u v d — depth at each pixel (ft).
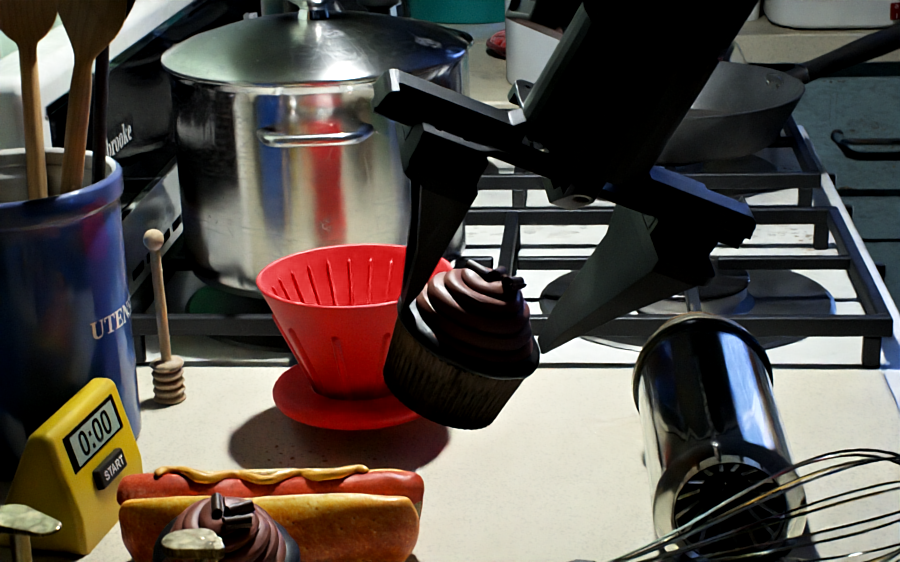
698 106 5.393
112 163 3.025
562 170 2.082
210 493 2.575
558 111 2.019
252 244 3.723
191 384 3.379
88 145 3.700
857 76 6.975
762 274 4.195
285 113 3.591
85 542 2.684
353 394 3.078
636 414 3.167
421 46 3.734
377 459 3.009
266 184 3.658
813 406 3.178
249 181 3.670
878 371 3.338
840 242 4.103
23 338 2.869
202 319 3.685
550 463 2.971
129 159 4.028
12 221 2.788
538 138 2.044
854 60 5.260
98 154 2.976
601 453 3.005
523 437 3.081
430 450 3.039
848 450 2.189
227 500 2.378
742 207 2.208
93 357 2.951
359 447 3.061
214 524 2.333
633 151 2.023
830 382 3.288
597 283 2.230
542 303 4.028
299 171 3.634
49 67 3.480
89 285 2.912
